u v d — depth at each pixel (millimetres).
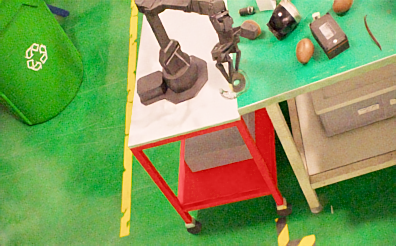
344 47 1867
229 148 2458
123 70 3551
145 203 2911
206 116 2127
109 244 2865
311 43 1893
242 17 2167
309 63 1909
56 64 3433
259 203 2634
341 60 1860
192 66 2211
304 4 2068
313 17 1983
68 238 2997
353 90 2291
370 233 2341
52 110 3536
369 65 1811
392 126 2334
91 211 3033
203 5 1713
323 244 2399
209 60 2282
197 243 2656
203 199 2496
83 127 3419
